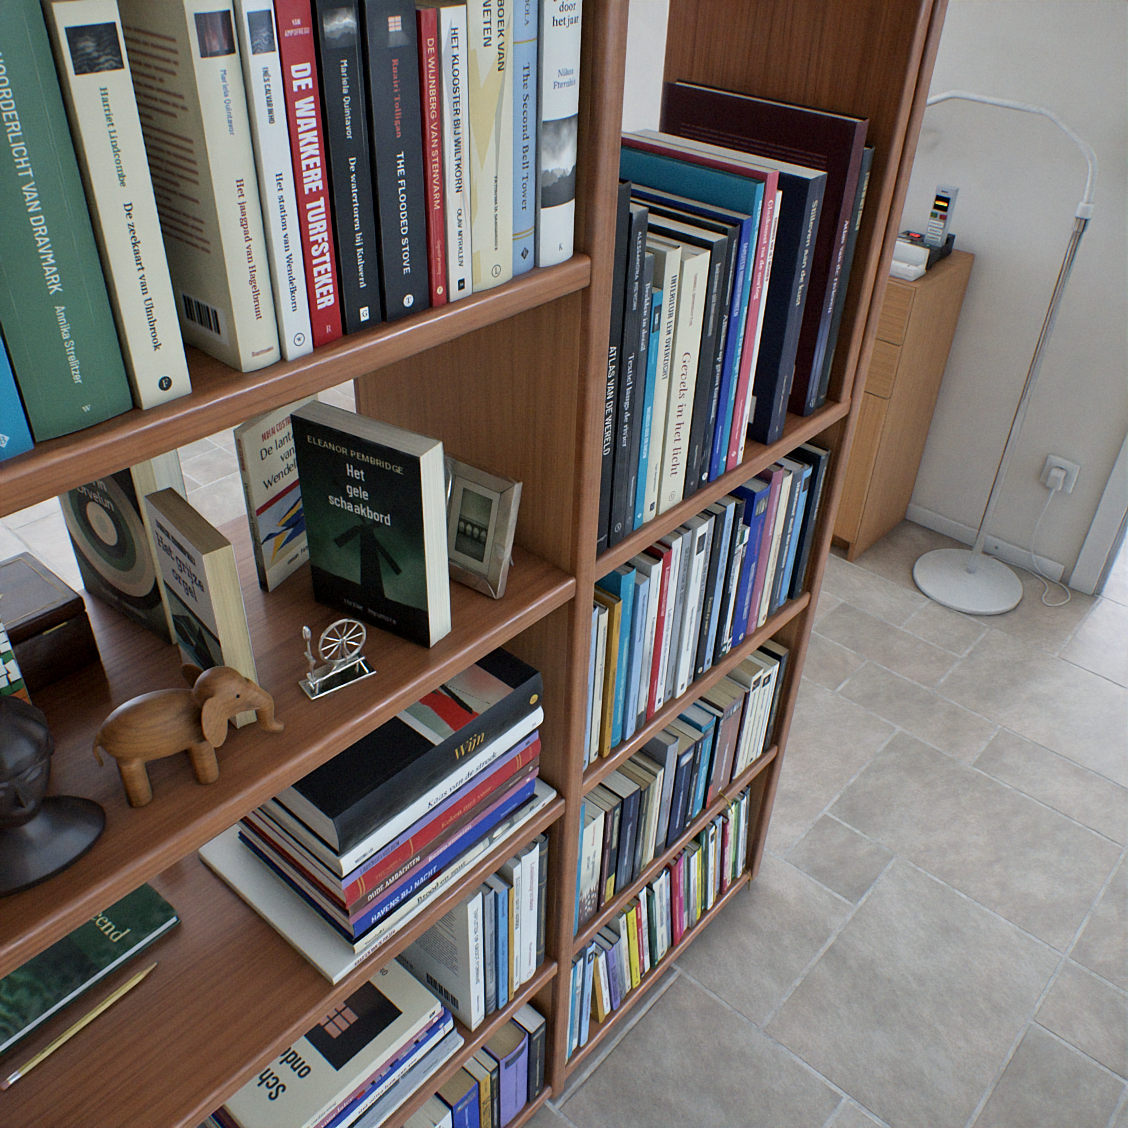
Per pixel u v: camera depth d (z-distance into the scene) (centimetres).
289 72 60.1
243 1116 111.7
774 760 179.2
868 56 116.2
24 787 69.0
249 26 56.9
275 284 65.3
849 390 137.6
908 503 303.6
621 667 123.1
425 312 75.2
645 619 122.3
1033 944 191.3
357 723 87.9
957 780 223.5
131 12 57.7
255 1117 111.6
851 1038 175.5
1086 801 219.8
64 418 58.6
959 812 216.3
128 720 76.0
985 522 268.8
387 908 105.7
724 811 176.4
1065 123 220.0
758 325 113.4
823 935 191.5
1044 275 252.9
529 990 139.5
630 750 132.1
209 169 59.2
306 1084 114.6
